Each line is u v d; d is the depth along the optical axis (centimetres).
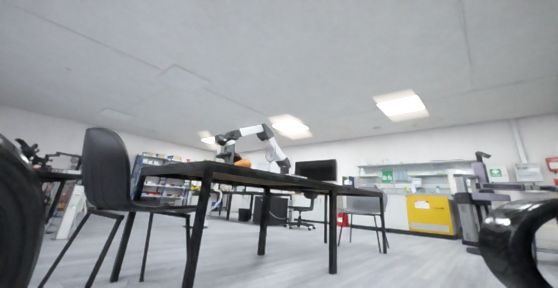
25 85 400.2
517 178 381.6
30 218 43.3
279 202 461.5
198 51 278.6
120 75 346.9
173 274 136.5
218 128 584.0
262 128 147.2
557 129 378.6
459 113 411.5
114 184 86.4
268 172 123.5
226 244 233.9
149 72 333.5
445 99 362.8
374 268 175.6
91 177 96.5
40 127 536.4
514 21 208.9
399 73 300.0
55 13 231.3
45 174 219.1
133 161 668.9
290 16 218.0
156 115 514.2
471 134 447.2
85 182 102.3
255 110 452.3
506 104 367.6
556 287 154.5
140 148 688.6
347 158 590.9
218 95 392.9
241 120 514.6
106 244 81.1
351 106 408.5
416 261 207.3
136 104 454.1
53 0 215.4
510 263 104.4
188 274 83.5
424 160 482.8
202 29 241.6
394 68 289.8
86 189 100.3
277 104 418.2
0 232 47.6
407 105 385.2
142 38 261.1
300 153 688.8
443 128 479.6
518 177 381.3
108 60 308.9
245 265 163.7
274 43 256.6
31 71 350.4
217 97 403.6
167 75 333.5
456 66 278.6
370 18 214.9
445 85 322.3
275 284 129.8
